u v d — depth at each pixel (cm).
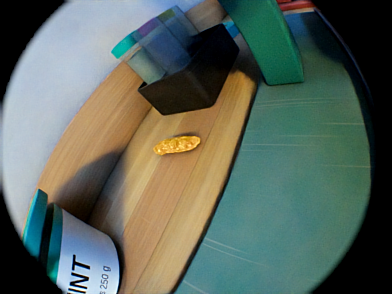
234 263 6.1
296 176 6.8
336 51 8.3
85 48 18.3
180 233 9.7
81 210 17.3
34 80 13.6
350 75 6.7
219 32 16.1
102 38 19.9
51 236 6.5
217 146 12.2
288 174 7.1
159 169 14.7
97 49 19.7
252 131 10.0
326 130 6.7
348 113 6.1
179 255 8.7
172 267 8.4
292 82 9.8
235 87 15.1
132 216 13.2
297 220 5.6
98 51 19.9
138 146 19.8
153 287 8.0
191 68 13.1
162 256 9.3
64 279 5.5
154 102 18.4
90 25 17.9
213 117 14.4
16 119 12.3
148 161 16.6
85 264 7.4
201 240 8.6
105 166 19.9
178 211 10.9
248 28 8.0
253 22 7.4
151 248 10.1
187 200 11.0
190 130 15.3
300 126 8.0
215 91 15.3
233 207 8.0
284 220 6.0
